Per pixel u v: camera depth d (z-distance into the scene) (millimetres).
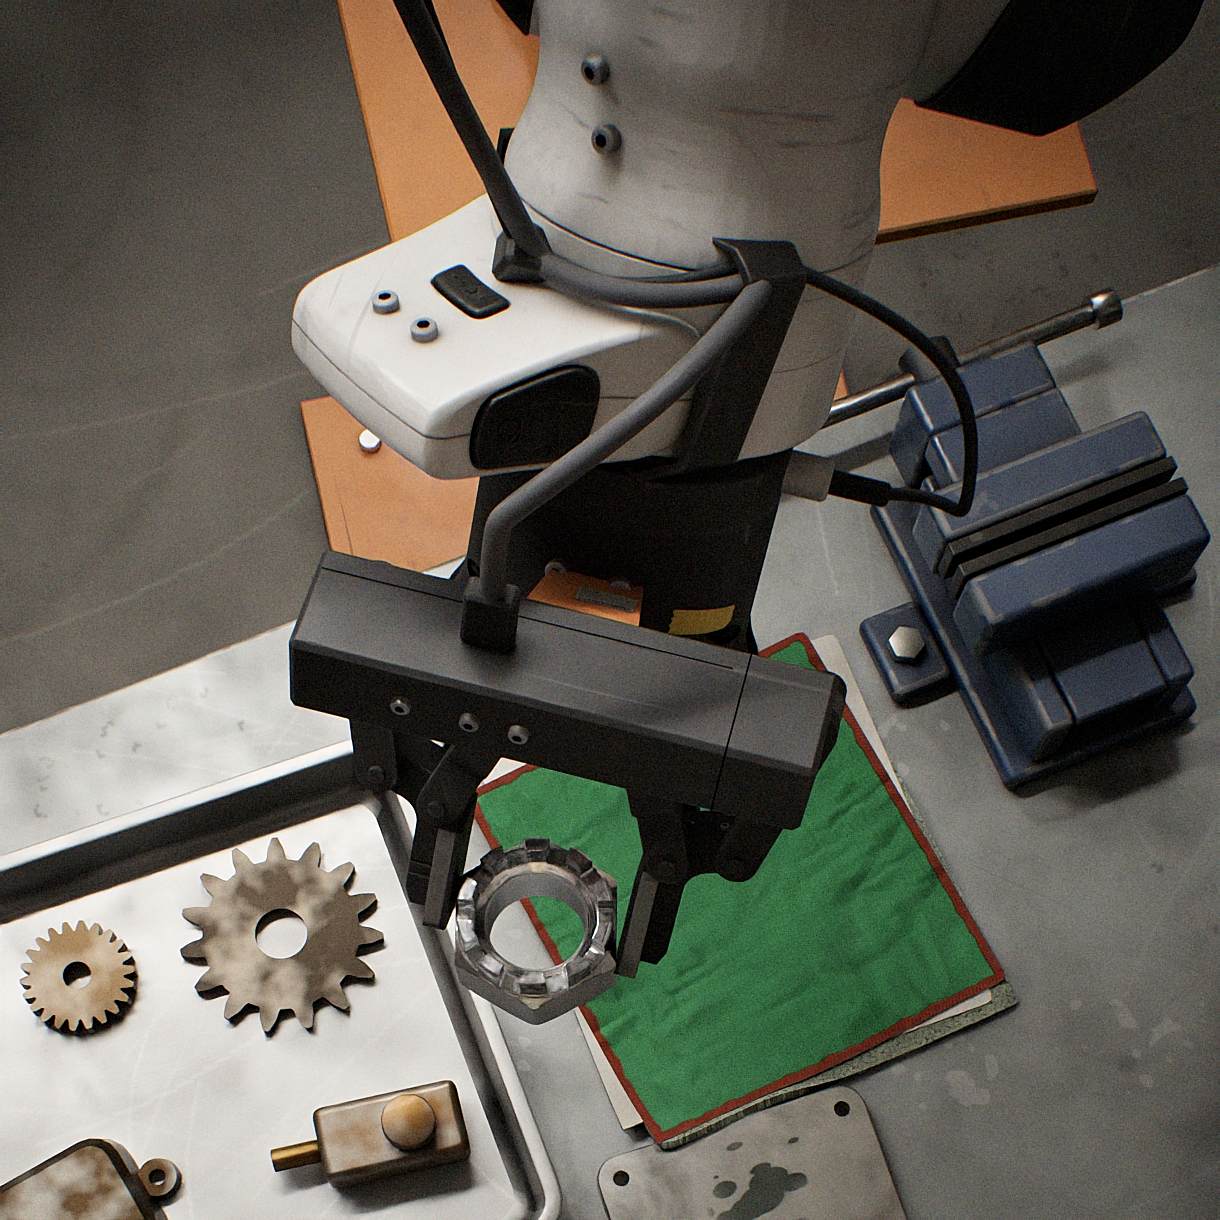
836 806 1063
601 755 574
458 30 1218
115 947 1039
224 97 2148
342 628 569
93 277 2110
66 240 2118
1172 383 1113
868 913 1052
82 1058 1040
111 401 2085
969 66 606
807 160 536
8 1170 1030
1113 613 1030
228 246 2117
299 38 2161
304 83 2151
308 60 2156
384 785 683
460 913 710
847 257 558
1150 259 2117
